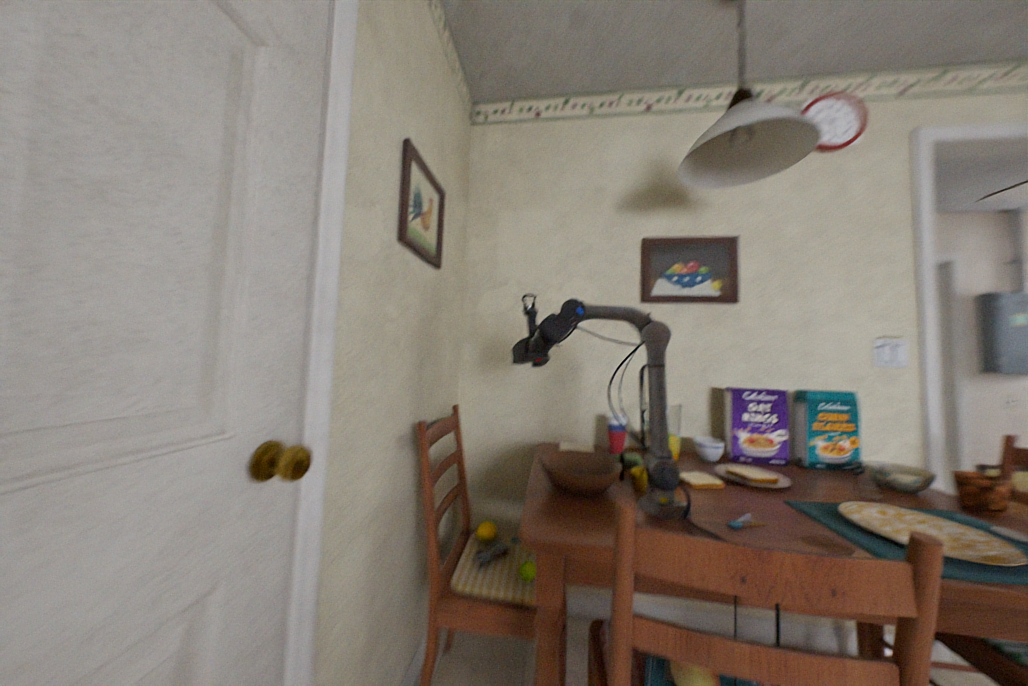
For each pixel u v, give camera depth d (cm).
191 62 39.3
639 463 109.7
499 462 149.6
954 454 252.2
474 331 155.2
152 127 35.7
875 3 113.6
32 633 28.3
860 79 139.6
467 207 159.2
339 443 68.4
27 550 27.9
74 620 30.8
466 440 152.3
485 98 161.5
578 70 144.0
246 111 47.2
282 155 52.4
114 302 33.1
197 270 40.6
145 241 35.4
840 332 134.4
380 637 87.4
